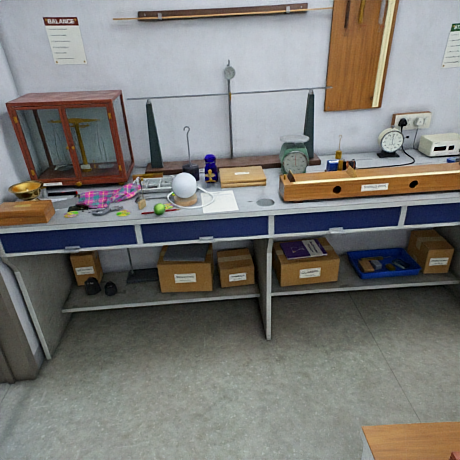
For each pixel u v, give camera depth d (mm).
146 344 2038
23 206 1565
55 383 1854
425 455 702
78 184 1827
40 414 1718
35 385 1852
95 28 1801
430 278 2238
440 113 2097
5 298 1664
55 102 1669
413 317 2135
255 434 1583
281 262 2159
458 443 720
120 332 2126
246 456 1510
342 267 2365
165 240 1640
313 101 1896
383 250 2433
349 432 1578
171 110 1994
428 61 1966
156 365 1913
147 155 2100
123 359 1957
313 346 1976
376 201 1605
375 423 1609
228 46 1869
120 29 1808
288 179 1631
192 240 1648
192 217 1574
